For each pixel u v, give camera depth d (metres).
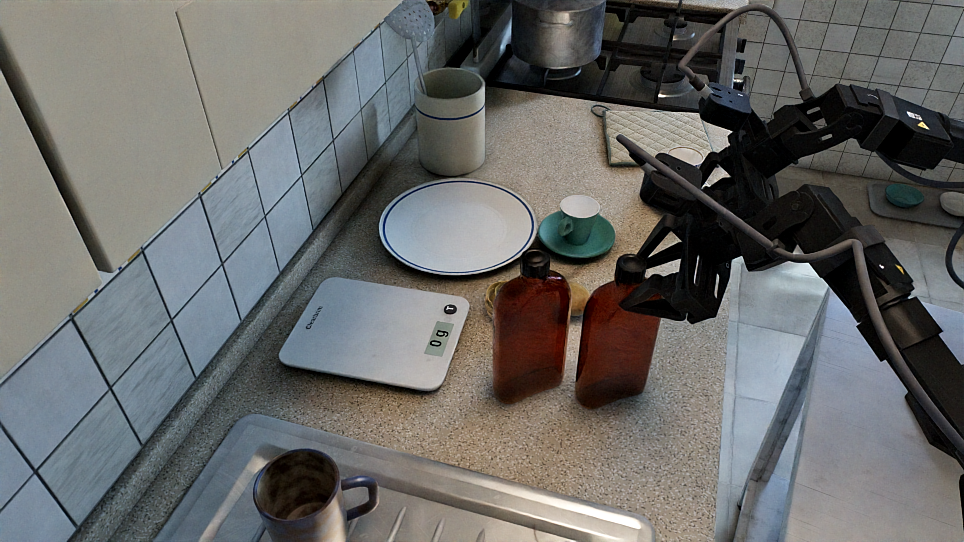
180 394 0.825
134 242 0.244
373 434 0.837
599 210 1.060
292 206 0.991
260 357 0.929
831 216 0.587
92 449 0.702
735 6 1.852
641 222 1.149
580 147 1.323
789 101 2.745
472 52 1.496
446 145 1.204
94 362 0.687
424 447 0.823
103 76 0.218
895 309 0.562
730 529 1.707
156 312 0.756
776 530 1.546
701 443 0.828
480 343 0.948
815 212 0.597
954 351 1.150
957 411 0.529
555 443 0.828
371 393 0.884
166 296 0.767
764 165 0.784
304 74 0.332
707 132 1.365
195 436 0.835
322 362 0.898
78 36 0.206
